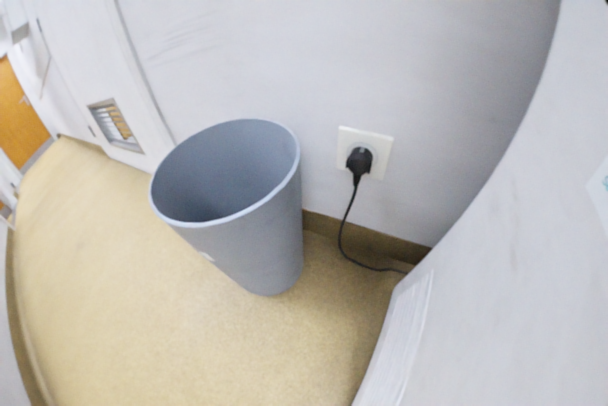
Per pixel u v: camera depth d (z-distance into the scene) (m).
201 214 0.400
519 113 0.146
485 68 0.140
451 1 0.108
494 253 0.115
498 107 0.160
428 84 0.193
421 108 0.220
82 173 1.015
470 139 0.211
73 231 0.676
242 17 0.214
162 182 0.287
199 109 0.397
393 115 0.248
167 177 0.300
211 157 0.373
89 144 1.164
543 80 0.062
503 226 0.112
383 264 0.500
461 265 0.165
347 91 0.252
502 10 0.081
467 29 0.121
